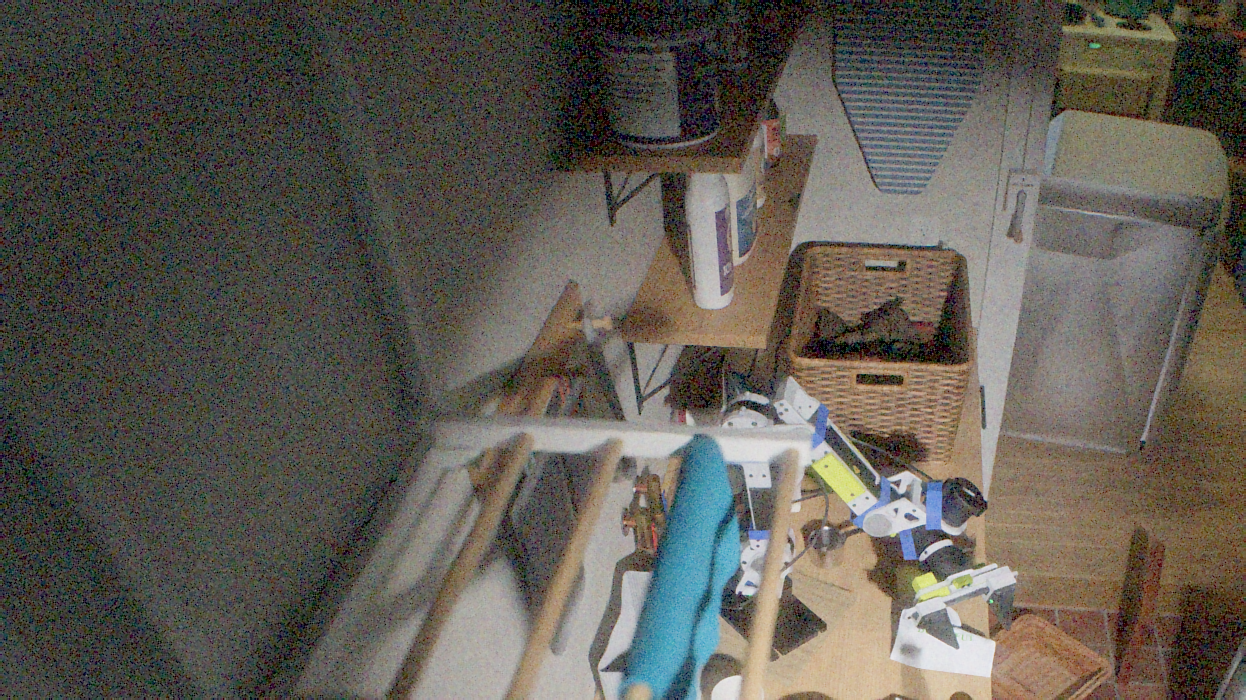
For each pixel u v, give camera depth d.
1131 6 4.564
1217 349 4.103
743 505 1.785
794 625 1.646
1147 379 3.306
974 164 2.071
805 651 1.619
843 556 1.776
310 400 0.688
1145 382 3.316
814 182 2.133
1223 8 4.671
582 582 1.251
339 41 0.626
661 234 1.686
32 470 0.437
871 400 1.862
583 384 1.322
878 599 1.720
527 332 1.103
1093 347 3.273
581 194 1.242
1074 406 3.456
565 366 1.243
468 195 0.910
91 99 0.473
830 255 2.129
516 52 0.973
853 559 1.791
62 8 0.445
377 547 0.765
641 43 1.040
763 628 0.675
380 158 0.738
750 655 0.657
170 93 0.515
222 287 0.571
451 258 0.891
